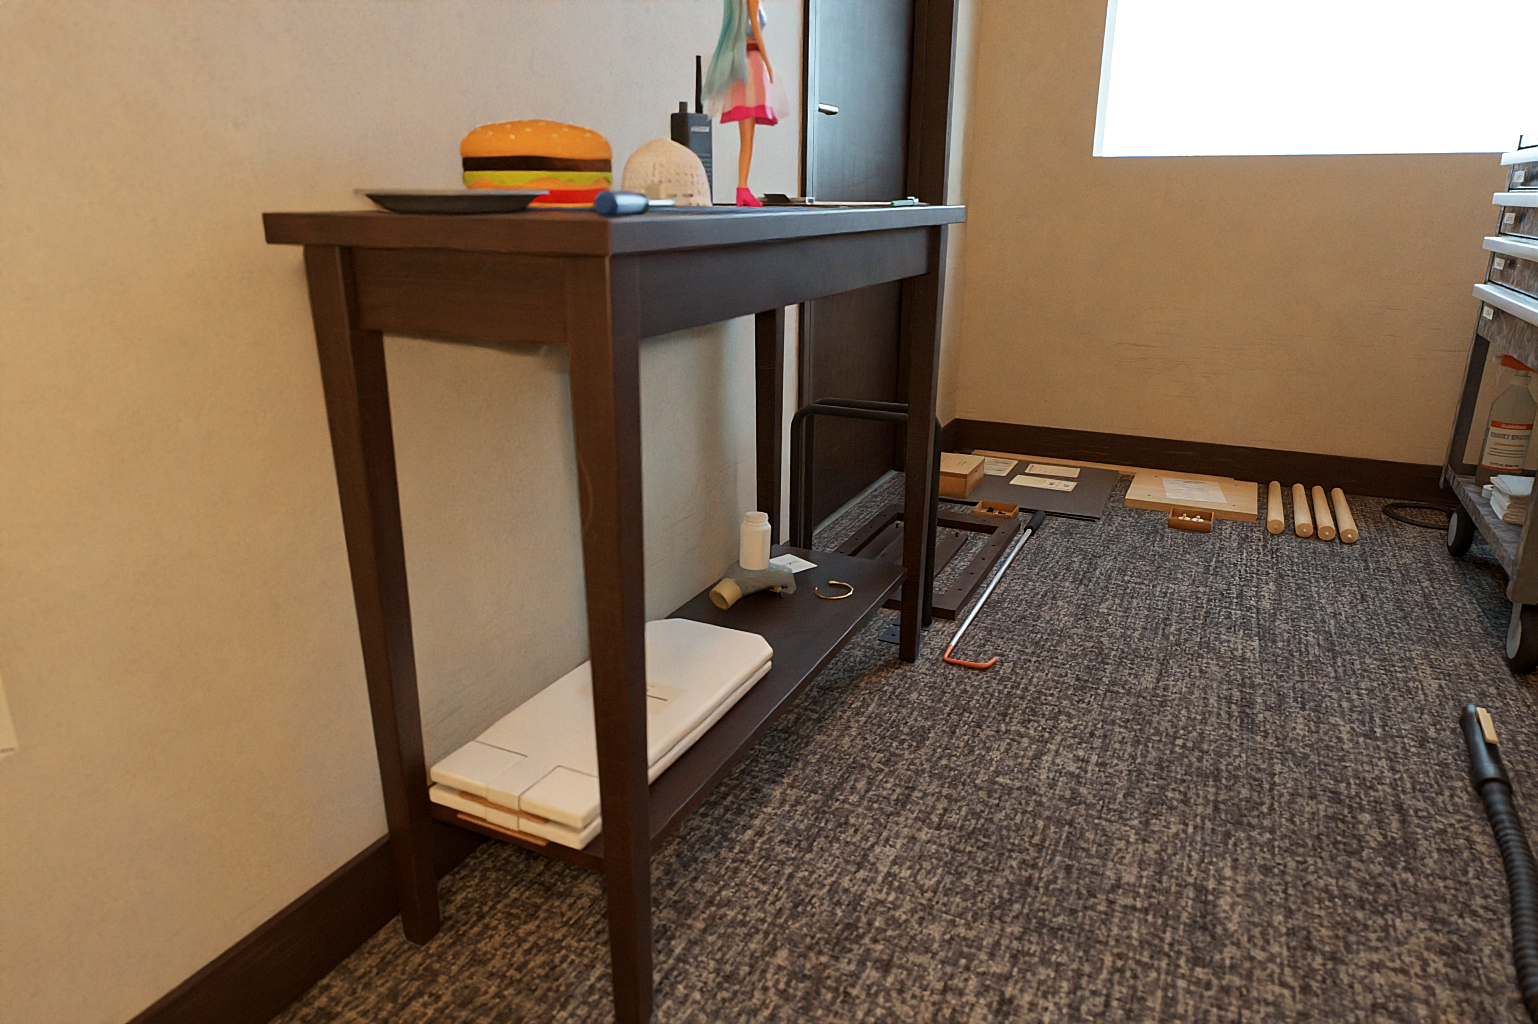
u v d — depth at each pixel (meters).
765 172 1.768
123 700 0.832
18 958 0.784
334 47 0.931
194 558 0.872
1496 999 1.043
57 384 0.752
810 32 1.829
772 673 1.345
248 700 0.942
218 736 0.918
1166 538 2.427
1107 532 2.467
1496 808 1.321
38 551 0.756
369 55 0.968
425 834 1.079
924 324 1.591
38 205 0.724
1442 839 1.300
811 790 1.397
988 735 1.542
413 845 1.064
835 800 1.375
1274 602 2.050
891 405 1.832
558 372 1.305
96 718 0.813
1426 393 2.657
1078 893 1.195
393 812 1.058
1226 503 2.622
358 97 0.963
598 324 0.772
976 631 1.907
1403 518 2.562
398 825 1.060
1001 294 3.059
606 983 1.056
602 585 0.845
